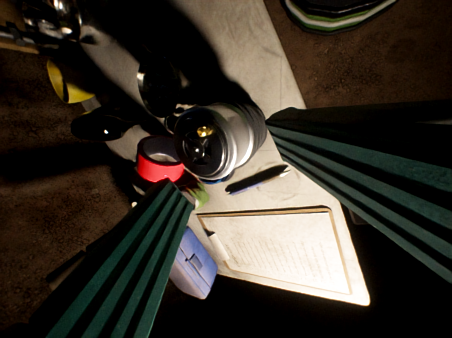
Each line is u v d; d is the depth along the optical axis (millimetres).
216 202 314
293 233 247
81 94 320
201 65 207
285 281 312
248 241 312
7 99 626
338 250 220
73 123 183
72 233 669
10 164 582
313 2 425
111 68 301
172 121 193
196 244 403
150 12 209
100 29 220
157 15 206
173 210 61
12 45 326
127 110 293
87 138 197
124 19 235
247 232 301
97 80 343
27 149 631
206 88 218
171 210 60
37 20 239
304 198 216
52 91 760
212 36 184
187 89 181
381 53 555
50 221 623
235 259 366
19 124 635
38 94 719
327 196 199
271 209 253
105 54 292
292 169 207
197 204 284
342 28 517
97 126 195
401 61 537
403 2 476
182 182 342
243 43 171
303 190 212
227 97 209
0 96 612
